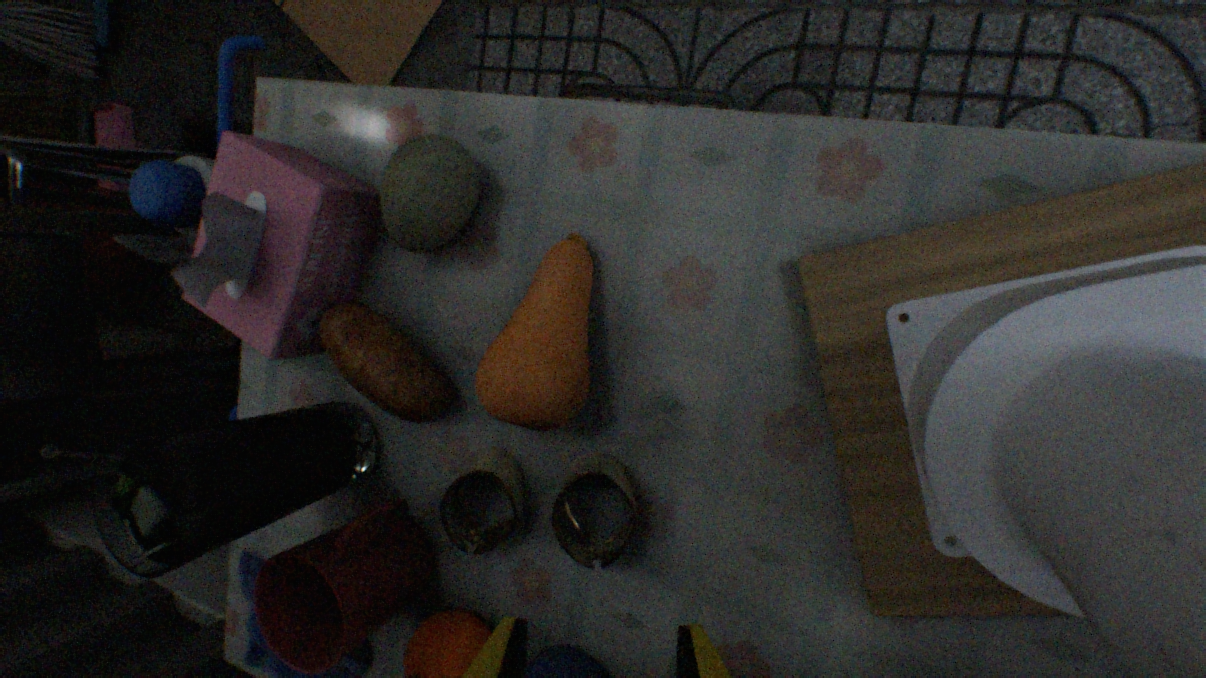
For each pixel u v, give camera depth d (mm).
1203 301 197
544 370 332
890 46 1005
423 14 1331
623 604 392
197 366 1261
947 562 302
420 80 1357
